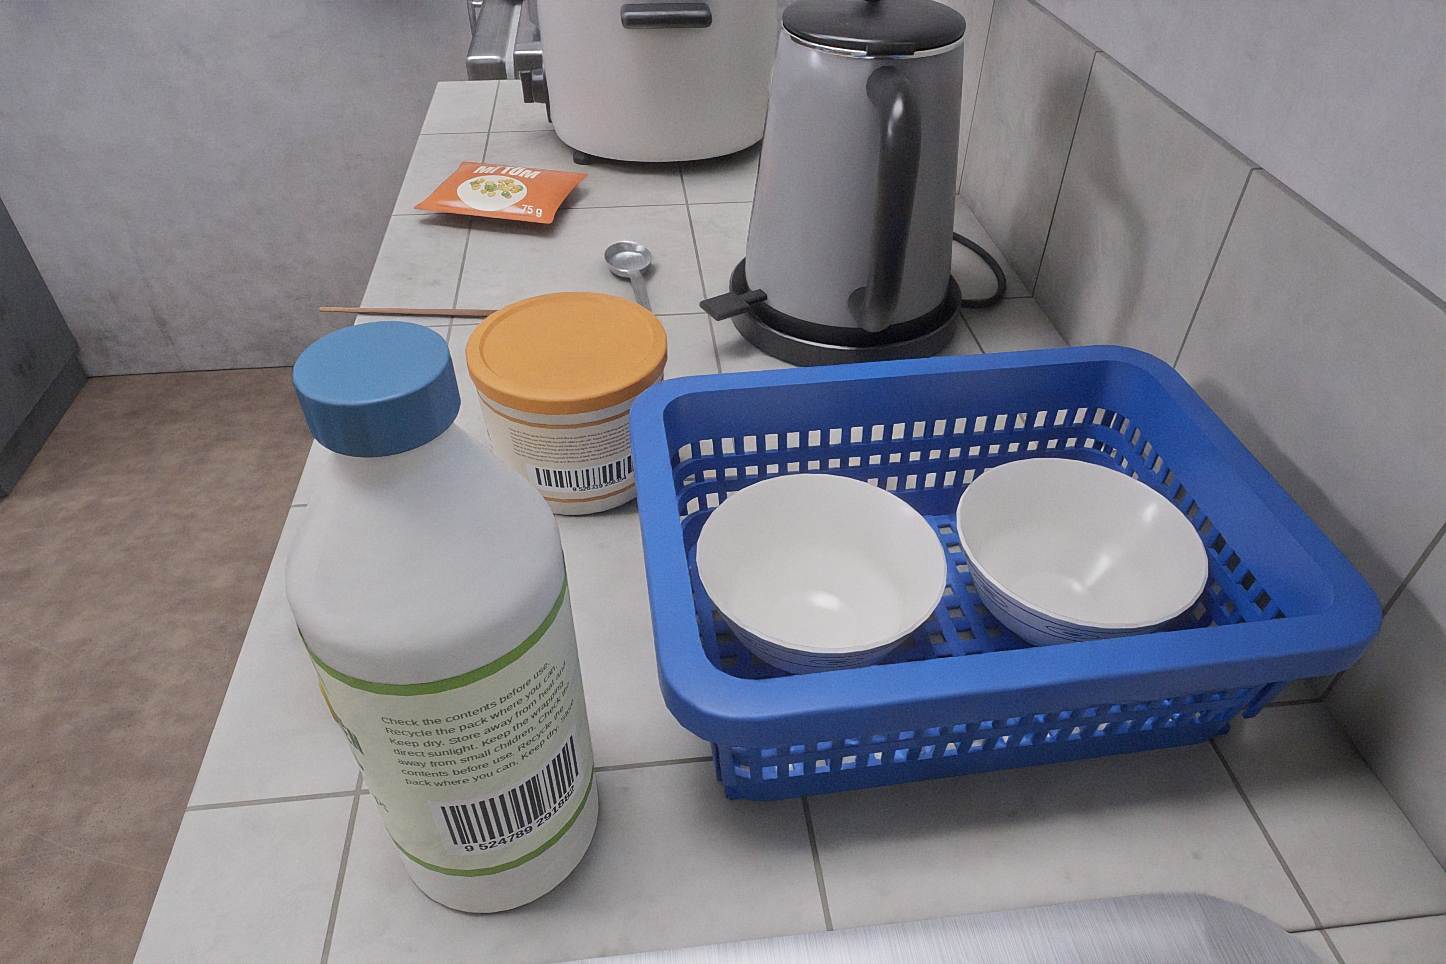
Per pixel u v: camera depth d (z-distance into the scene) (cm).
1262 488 43.5
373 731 29.8
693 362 68.6
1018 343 71.1
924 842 40.7
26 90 172.4
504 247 81.7
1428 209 39.5
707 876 39.4
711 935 37.5
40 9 164.3
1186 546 46.4
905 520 47.5
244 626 158.2
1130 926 37.8
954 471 59.6
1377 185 42.0
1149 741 43.6
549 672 31.2
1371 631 37.0
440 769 30.8
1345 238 43.1
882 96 53.4
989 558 50.3
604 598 51.1
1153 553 48.3
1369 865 40.1
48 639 155.6
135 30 168.1
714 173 94.3
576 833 38.1
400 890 38.7
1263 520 42.7
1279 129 48.0
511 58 126.3
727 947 37.0
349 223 196.1
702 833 40.8
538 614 29.3
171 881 38.9
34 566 168.0
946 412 51.8
